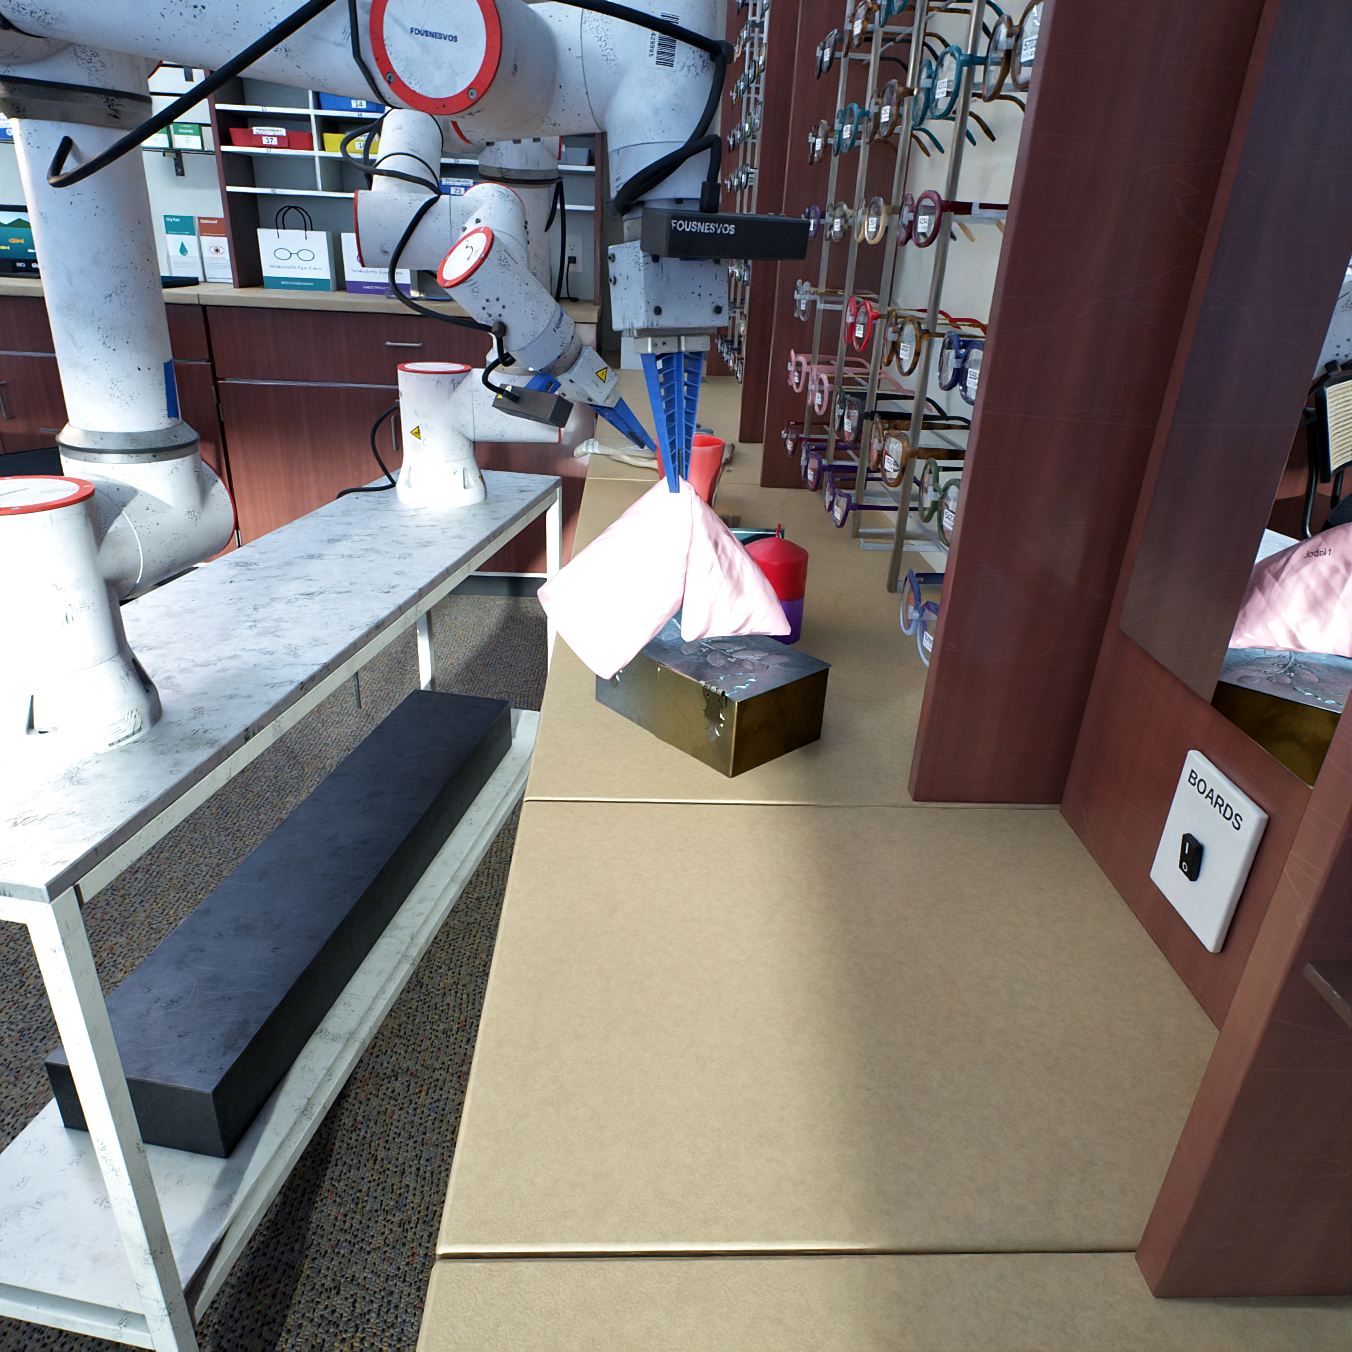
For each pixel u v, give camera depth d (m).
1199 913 0.538
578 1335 0.369
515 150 1.343
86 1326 0.896
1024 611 0.669
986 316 1.094
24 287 2.689
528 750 1.862
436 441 1.544
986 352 0.603
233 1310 1.102
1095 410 0.612
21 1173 1.006
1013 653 0.683
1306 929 0.312
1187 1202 0.371
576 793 0.721
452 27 0.544
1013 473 0.627
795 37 1.667
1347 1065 0.339
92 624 0.805
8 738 0.793
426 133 1.203
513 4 0.573
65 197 0.770
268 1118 1.081
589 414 2.927
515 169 1.356
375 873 1.329
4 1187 0.991
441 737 1.686
